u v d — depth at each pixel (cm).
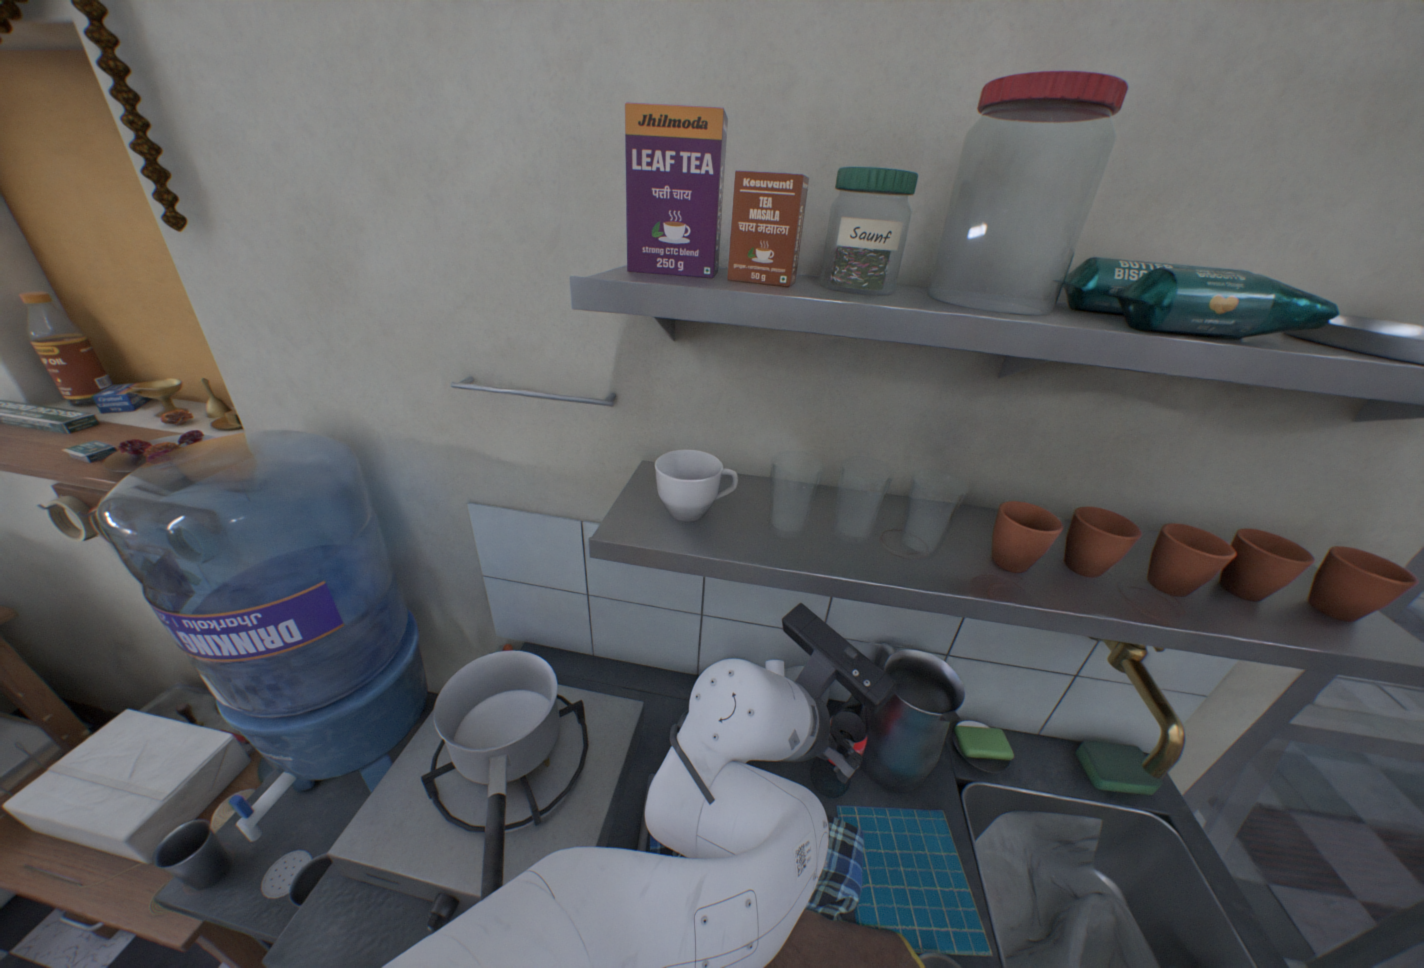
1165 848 70.3
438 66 50.9
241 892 74.1
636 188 43.7
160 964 108.6
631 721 72.0
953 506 64.3
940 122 46.4
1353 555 49.5
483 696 66.7
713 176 42.6
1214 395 53.5
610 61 48.4
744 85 47.6
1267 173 43.8
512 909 22.1
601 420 68.3
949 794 72.9
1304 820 153.7
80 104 70.6
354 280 64.3
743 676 38.5
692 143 41.6
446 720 59.8
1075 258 49.8
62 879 88.5
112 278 84.6
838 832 67.0
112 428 83.1
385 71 51.9
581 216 56.0
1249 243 46.5
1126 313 39.7
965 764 77.2
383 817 58.2
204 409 92.3
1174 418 55.4
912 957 53.5
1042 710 79.6
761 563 51.5
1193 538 51.2
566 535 78.5
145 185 62.7
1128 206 46.9
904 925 58.3
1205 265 48.0
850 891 59.1
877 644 78.7
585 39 47.8
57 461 72.5
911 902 60.4
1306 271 46.7
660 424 67.1
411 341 67.3
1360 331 37.3
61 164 75.7
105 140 72.7
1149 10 40.1
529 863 55.3
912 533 58.1
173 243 66.1
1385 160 41.9
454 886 52.8
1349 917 130.7
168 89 56.4
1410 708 217.0
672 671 89.8
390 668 77.6
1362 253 45.3
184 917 85.5
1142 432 56.8
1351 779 167.3
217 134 58.0
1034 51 42.7
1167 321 36.8
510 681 67.9
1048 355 36.4
